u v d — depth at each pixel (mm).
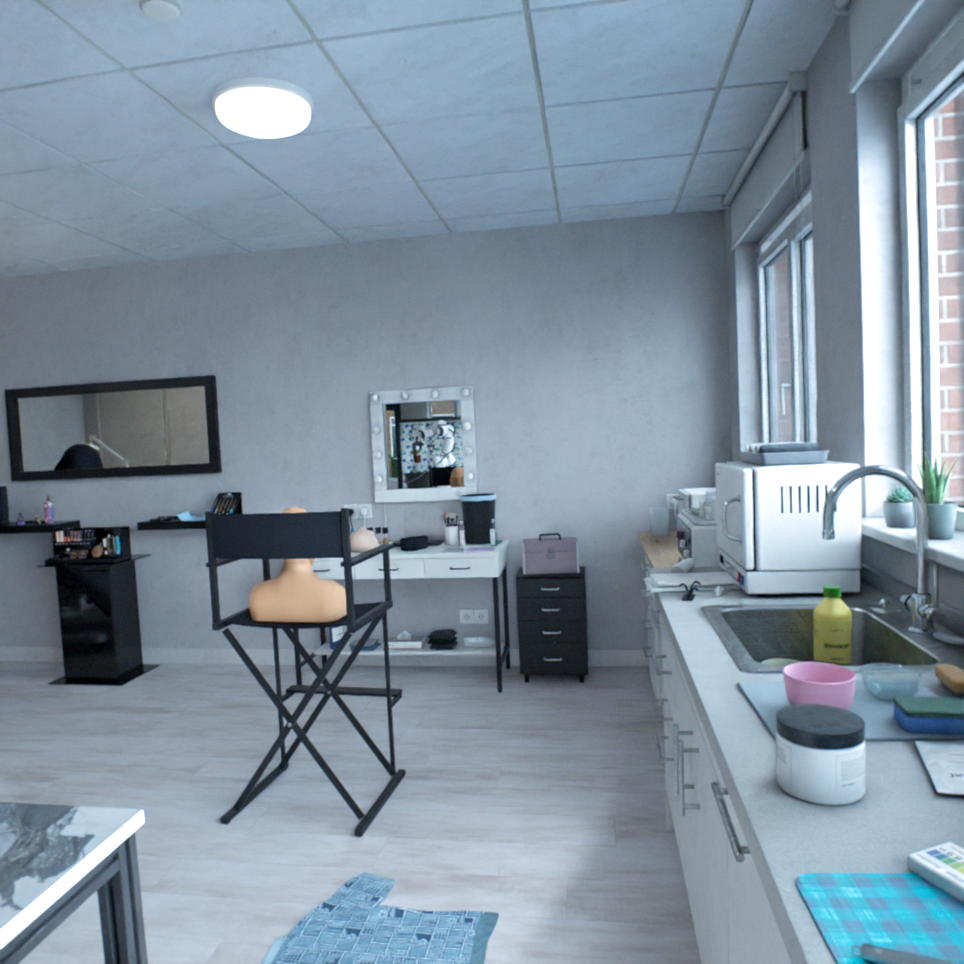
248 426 4534
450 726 3483
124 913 1124
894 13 1695
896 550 1875
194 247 4288
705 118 2837
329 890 2223
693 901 1757
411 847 2447
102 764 3200
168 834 2587
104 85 2336
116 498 4710
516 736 3331
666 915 2033
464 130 2839
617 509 4216
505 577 4271
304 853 2435
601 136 2954
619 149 3099
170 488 4645
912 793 879
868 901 679
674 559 3236
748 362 3814
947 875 685
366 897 2174
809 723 890
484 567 3865
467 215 3937
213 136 2797
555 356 4214
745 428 3838
